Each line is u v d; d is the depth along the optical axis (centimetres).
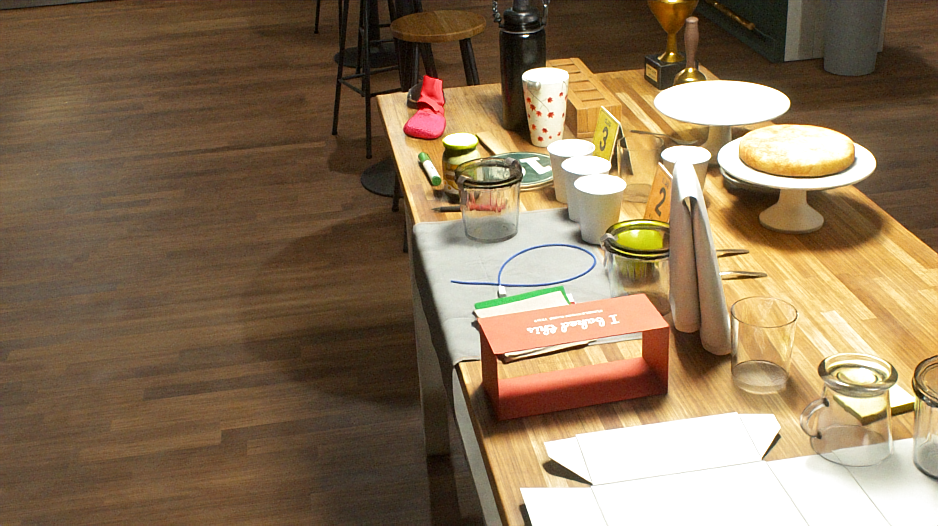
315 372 328.4
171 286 382.6
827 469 126.5
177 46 660.0
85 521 272.4
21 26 724.3
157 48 658.3
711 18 648.8
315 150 492.9
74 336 354.8
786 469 126.9
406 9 427.4
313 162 480.1
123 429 307.0
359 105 545.3
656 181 184.9
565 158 191.8
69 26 717.4
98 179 475.2
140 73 613.8
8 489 285.4
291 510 272.4
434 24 380.7
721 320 145.9
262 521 269.2
